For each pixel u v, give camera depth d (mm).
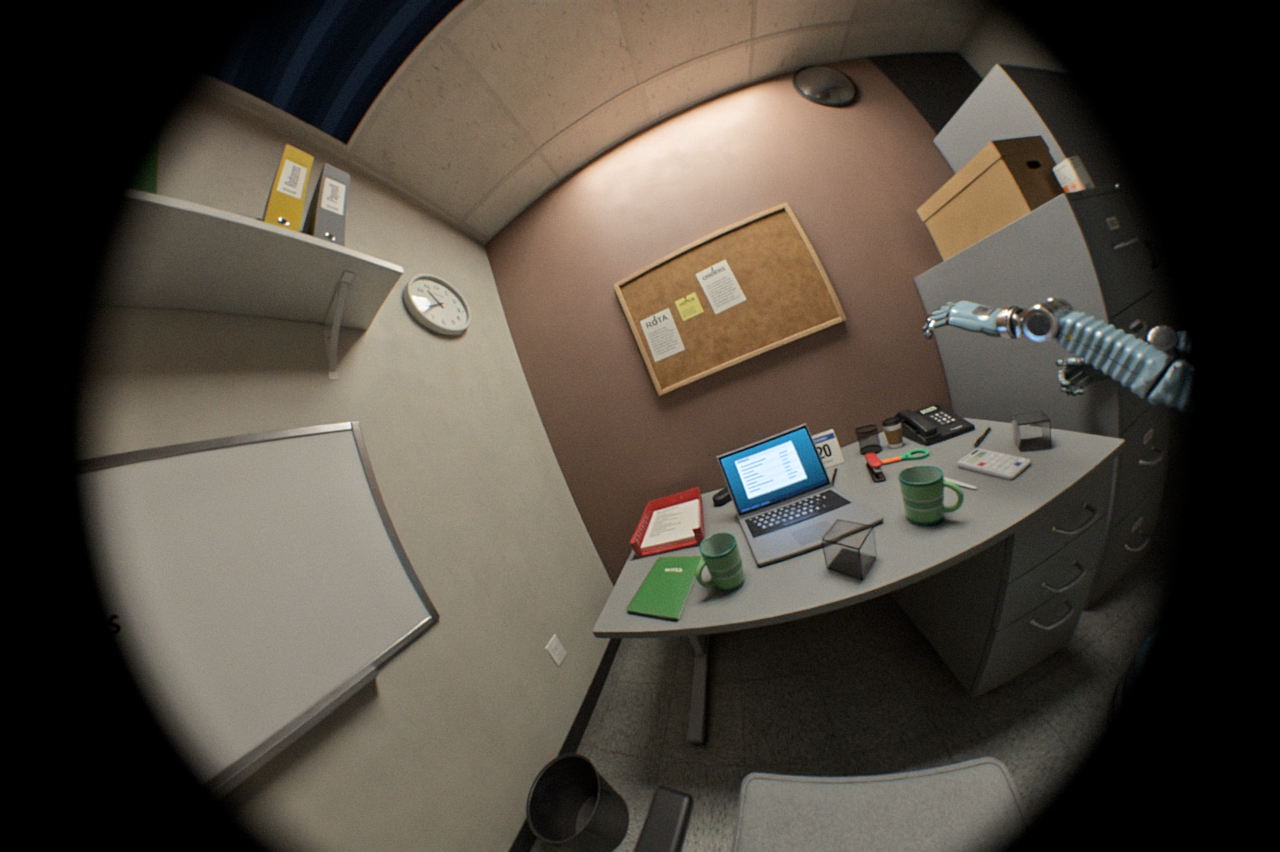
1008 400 424
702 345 967
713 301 925
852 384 823
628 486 1175
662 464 1107
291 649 190
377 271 409
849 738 360
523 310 1209
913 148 518
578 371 1163
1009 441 329
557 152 871
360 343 524
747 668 750
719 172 826
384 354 593
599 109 719
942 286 550
